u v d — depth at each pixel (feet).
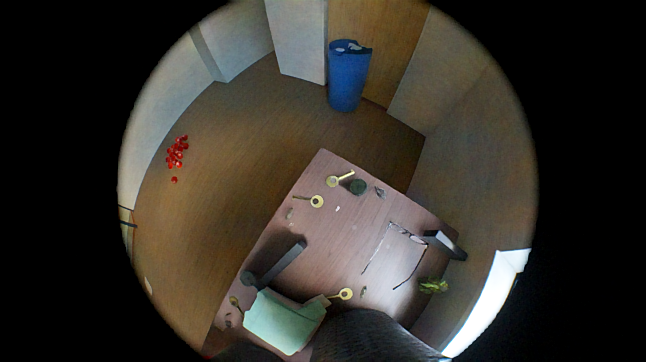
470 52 1.273
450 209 1.735
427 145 3.996
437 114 3.467
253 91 5.044
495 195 0.966
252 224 3.622
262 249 1.174
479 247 0.923
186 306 2.626
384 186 1.347
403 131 4.509
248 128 4.473
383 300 1.055
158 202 3.656
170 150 4.151
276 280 1.102
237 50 4.456
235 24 3.104
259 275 1.107
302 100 4.815
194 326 2.369
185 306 2.615
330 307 1.042
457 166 1.992
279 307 0.958
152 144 3.960
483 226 0.996
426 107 3.532
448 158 2.414
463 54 1.478
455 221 1.509
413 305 1.023
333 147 4.264
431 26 1.388
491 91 1.206
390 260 1.161
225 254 3.355
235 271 3.239
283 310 0.957
